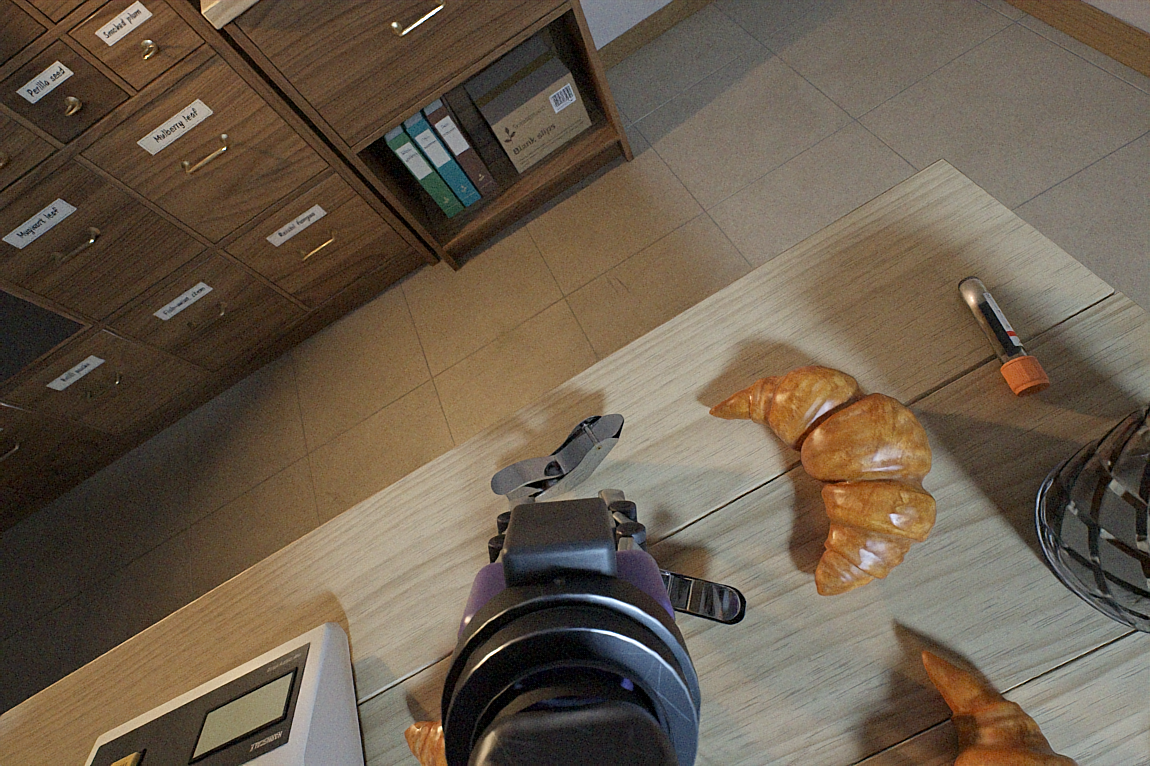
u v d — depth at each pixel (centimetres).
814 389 30.4
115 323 149.6
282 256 153.8
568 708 12.2
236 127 124.3
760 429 35.3
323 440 164.3
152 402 175.7
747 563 32.5
